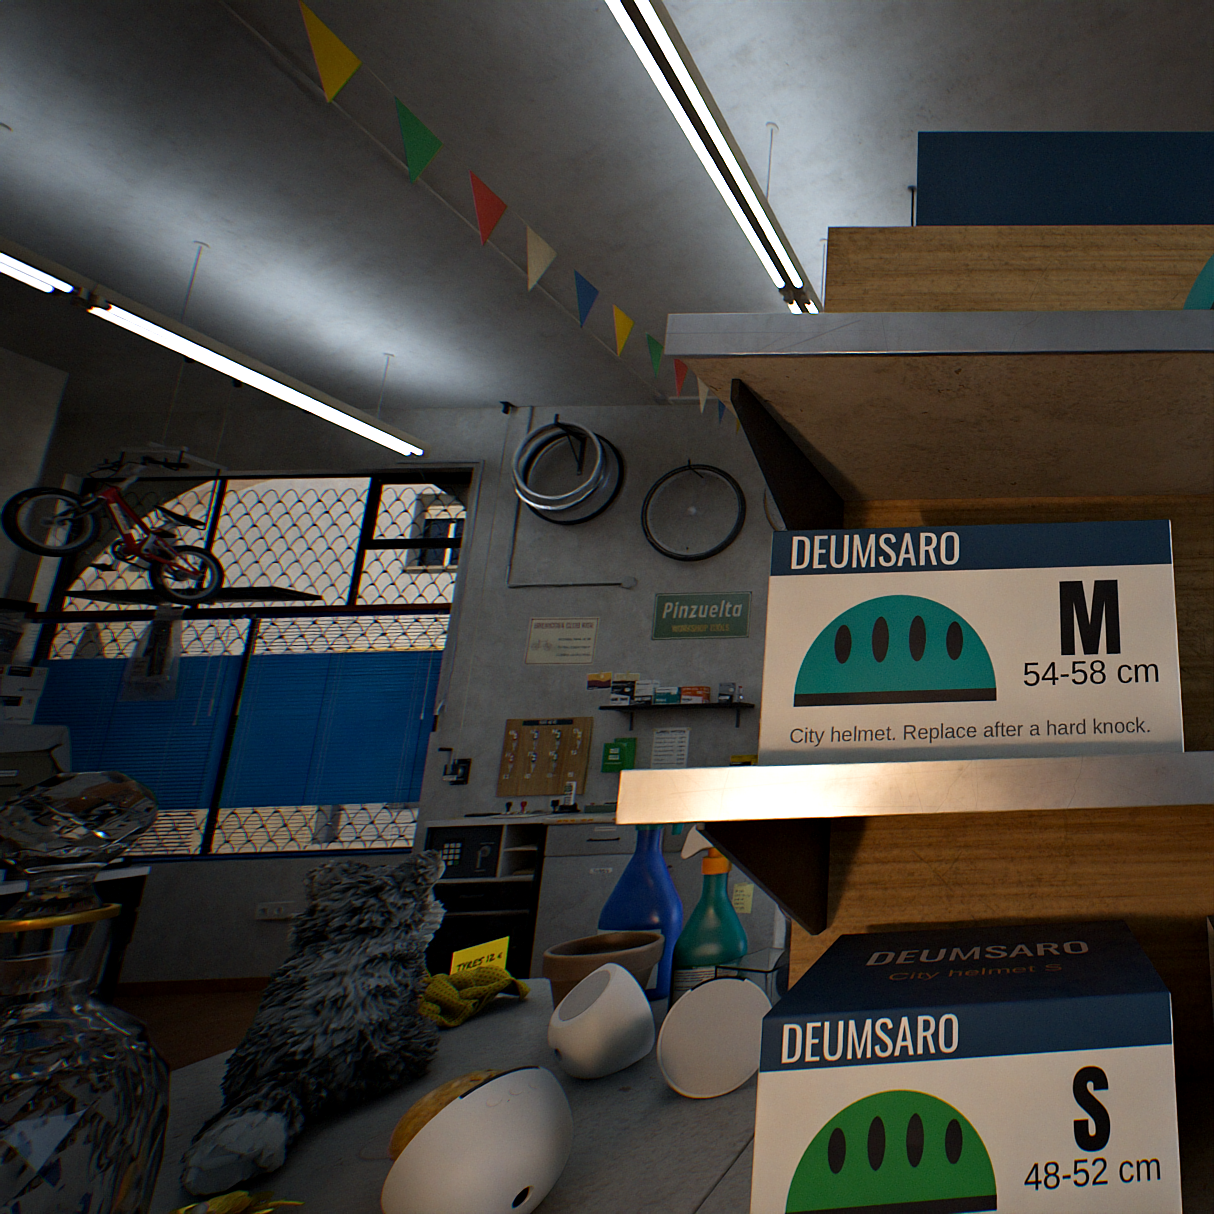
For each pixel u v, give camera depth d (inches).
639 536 181.79
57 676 173.55
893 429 23.61
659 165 113.19
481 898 147.54
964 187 34.00
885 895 26.88
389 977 27.55
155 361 162.38
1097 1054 17.42
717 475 182.36
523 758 168.71
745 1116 24.15
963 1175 16.63
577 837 148.05
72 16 88.35
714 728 172.24
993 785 16.26
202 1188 20.33
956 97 103.02
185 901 160.45
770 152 105.80
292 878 162.17
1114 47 96.38
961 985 18.86
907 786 16.20
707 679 174.68
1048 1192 16.70
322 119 103.37
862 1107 16.76
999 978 19.34
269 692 174.35
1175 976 26.60
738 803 16.00
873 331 18.61
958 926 26.73
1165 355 19.64
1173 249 33.28
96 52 92.82
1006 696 18.60
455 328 153.62
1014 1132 16.91
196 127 104.02
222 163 110.29
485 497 182.67
